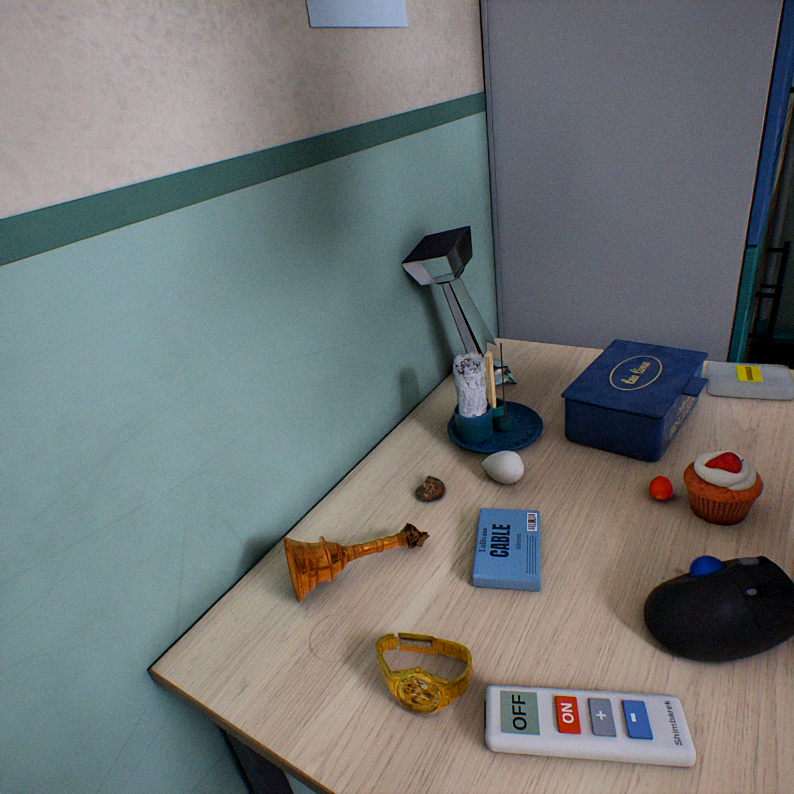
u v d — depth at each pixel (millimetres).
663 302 1007
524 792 437
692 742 436
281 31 608
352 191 745
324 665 560
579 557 629
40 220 439
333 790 460
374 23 727
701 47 812
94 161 468
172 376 562
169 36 505
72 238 461
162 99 508
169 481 578
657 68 851
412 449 858
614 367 823
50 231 447
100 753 562
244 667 571
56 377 469
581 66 902
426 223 910
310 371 733
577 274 1066
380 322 847
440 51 867
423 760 469
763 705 466
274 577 672
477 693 511
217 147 564
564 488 731
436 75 868
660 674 501
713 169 873
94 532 519
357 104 728
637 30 842
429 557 663
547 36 908
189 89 529
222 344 607
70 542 502
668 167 904
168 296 544
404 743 483
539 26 907
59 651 509
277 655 578
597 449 790
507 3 916
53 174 444
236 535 669
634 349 861
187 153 538
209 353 595
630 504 688
